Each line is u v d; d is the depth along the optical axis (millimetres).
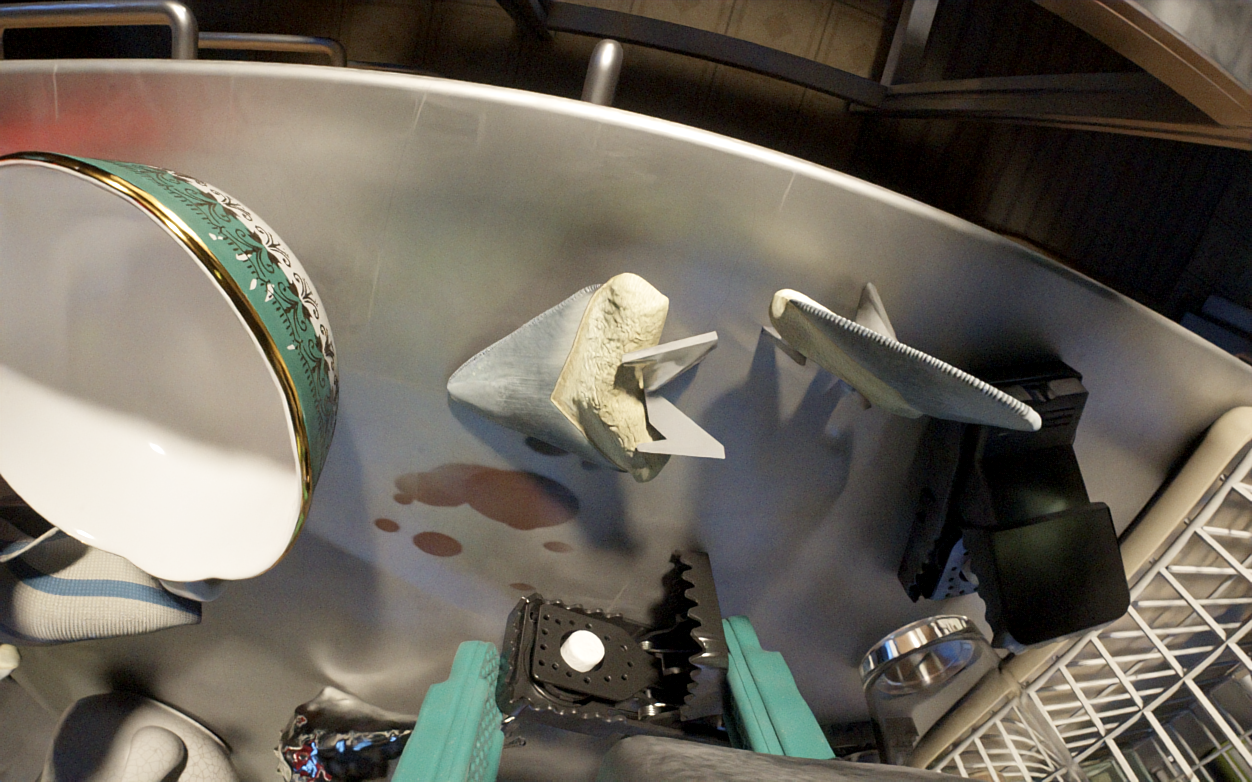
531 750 264
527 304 127
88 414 109
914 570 173
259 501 121
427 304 126
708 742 165
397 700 233
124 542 104
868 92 633
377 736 186
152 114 93
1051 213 837
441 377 137
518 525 166
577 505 162
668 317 130
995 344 135
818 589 190
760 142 796
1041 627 116
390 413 143
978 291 126
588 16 580
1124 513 179
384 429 145
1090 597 117
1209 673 288
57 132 91
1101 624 114
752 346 135
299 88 95
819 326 100
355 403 140
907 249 120
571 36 699
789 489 162
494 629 198
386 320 127
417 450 150
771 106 763
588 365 116
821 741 106
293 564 177
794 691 125
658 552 175
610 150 108
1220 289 919
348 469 153
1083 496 128
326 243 115
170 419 125
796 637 207
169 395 125
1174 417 152
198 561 108
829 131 784
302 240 115
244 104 95
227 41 231
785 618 199
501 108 102
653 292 105
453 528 167
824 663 221
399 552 173
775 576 184
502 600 188
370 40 679
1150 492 174
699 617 144
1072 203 826
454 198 112
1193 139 248
